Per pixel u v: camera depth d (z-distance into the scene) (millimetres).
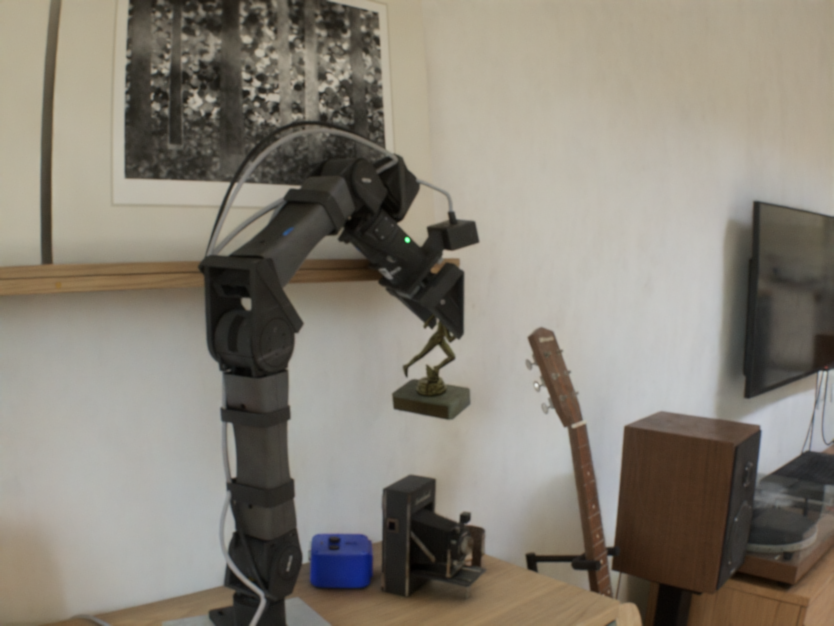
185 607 1026
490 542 1548
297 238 899
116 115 928
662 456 1528
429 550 1098
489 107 1440
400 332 1336
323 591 1112
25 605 912
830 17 2899
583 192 1659
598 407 1766
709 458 1462
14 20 823
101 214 915
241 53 1053
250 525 898
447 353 1154
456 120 1384
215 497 1115
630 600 1978
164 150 975
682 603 1582
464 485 1479
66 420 952
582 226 1665
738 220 2215
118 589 1012
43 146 899
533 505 1633
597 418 1767
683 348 2026
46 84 890
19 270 803
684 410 2063
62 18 869
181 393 1067
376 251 1056
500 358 1517
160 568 1058
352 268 1128
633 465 1572
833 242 2618
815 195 2717
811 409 2864
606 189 1718
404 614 1046
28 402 914
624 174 1765
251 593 898
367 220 1021
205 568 1109
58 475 947
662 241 1904
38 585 927
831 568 1697
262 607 869
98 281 871
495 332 1500
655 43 1833
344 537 1184
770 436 2555
